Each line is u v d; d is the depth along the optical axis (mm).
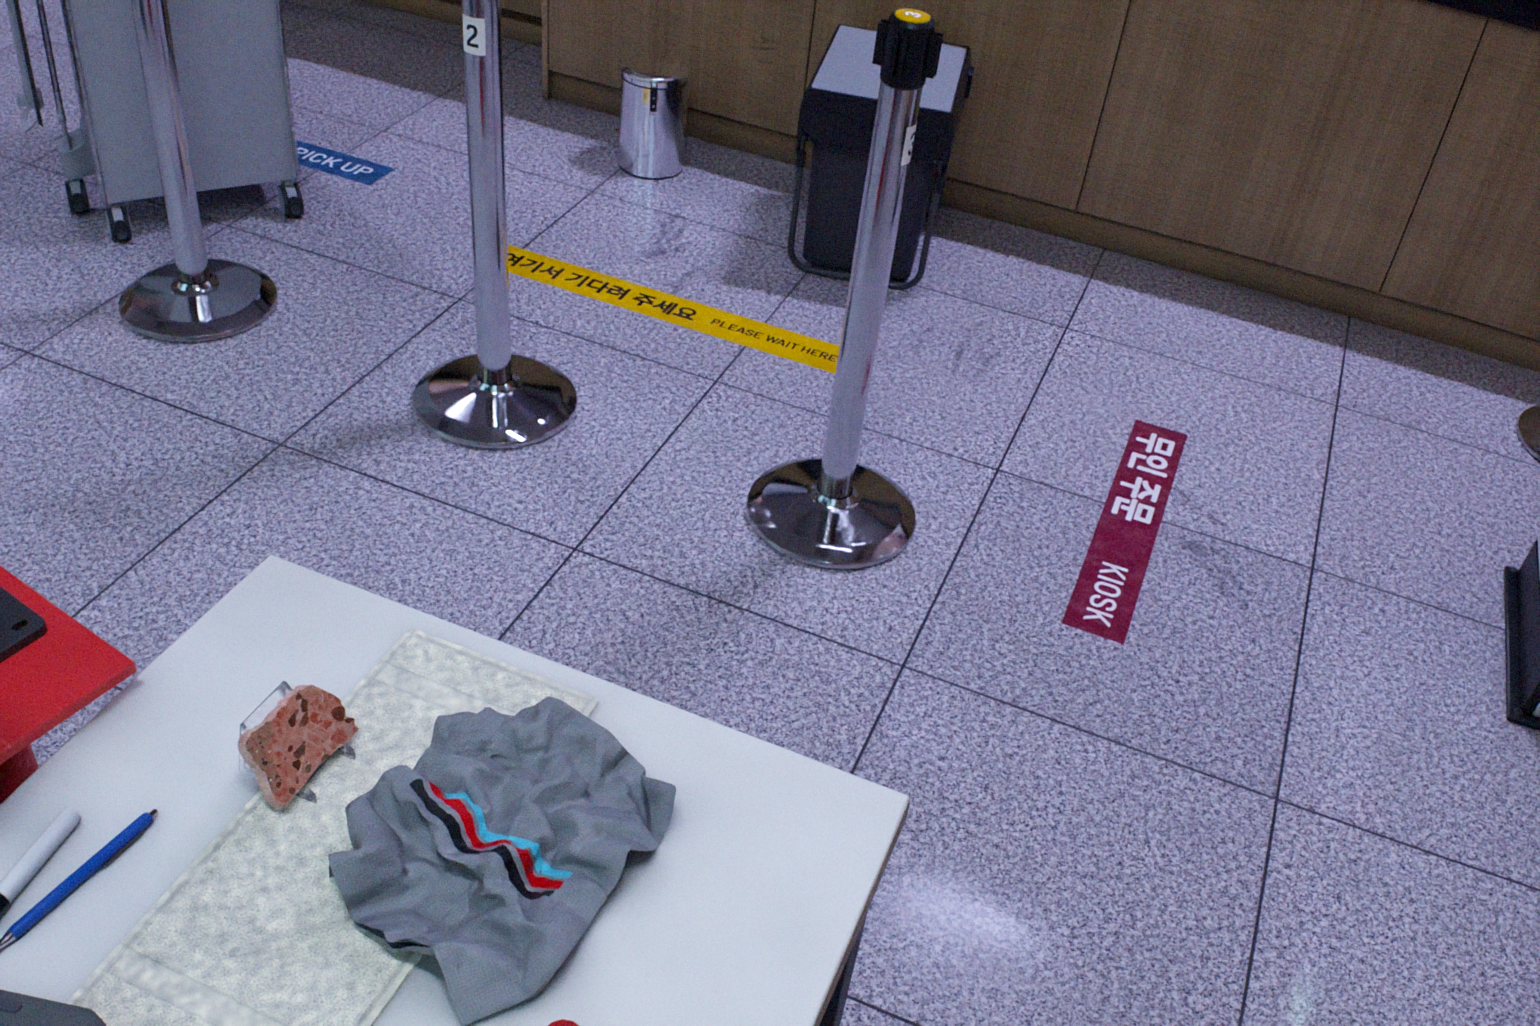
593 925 957
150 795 1001
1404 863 2038
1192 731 2206
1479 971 1898
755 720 2129
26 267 2909
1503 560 2638
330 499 2430
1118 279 3349
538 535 2412
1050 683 2257
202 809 997
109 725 1047
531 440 2600
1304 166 3149
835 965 952
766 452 2668
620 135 3489
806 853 1022
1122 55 3164
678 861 1005
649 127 3419
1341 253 3230
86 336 2735
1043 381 2964
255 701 1081
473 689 1108
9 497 2347
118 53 2784
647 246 3243
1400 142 3036
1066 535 2562
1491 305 3161
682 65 3409
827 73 3009
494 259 2470
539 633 2227
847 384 2320
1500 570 2612
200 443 2512
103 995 871
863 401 2350
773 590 2364
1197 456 2803
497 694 1106
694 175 3552
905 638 2305
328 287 2962
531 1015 900
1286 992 1847
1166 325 3200
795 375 2887
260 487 2435
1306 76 3035
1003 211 3509
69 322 2767
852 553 2421
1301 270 3290
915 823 2007
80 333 2741
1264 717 2247
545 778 1021
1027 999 1802
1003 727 2171
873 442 2729
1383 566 2585
